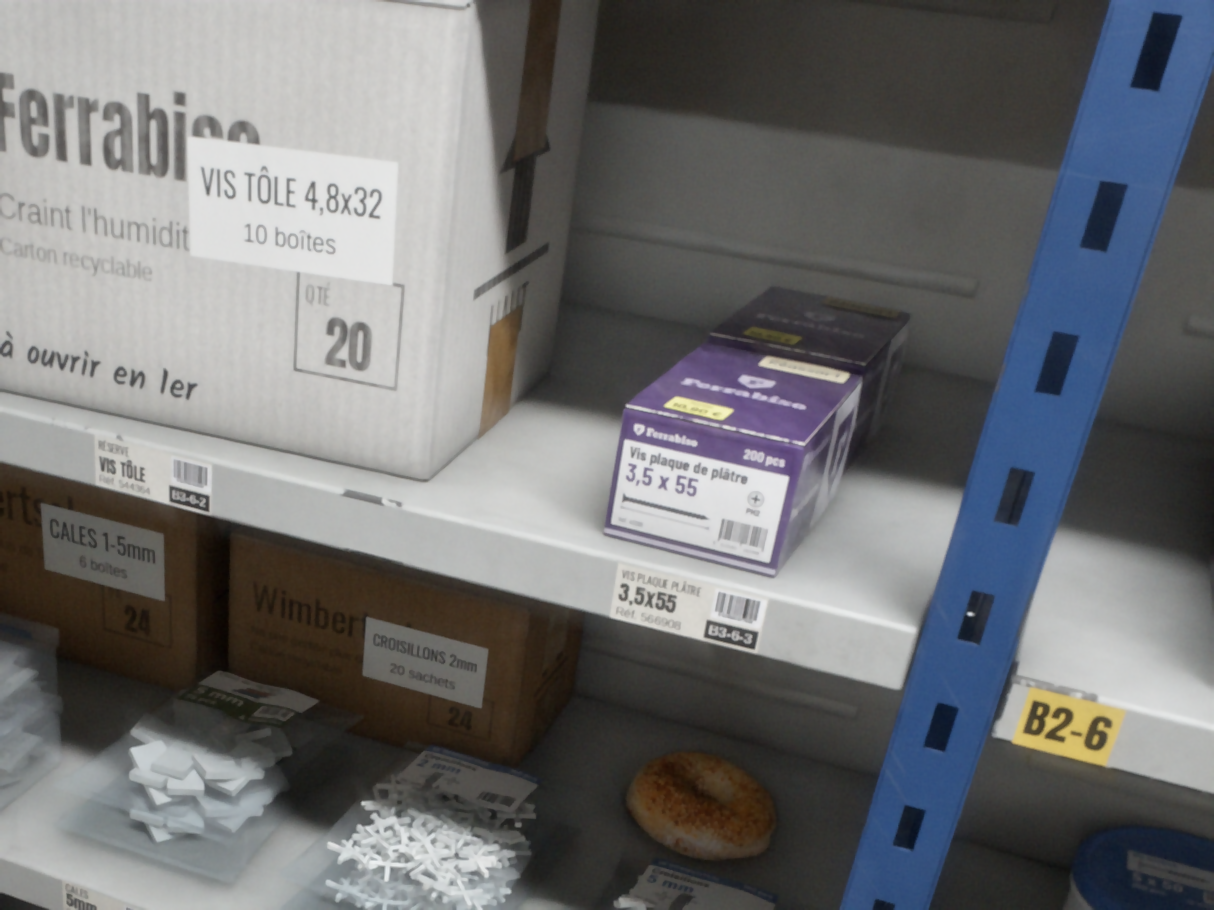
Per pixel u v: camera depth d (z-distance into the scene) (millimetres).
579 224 986
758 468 627
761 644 648
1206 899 830
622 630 1117
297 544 1022
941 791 644
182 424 746
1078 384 546
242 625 1066
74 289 731
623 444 649
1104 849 866
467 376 724
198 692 996
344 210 660
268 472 712
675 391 659
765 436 621
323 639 1043
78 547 1075
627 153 954
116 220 704
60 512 1066
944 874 1033
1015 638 600
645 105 936
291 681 1072
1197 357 877
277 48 637
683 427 634
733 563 652
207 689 1001
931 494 747
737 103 914
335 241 669
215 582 1074
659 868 917
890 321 783
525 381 820
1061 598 677
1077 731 609
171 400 741
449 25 607
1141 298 874
